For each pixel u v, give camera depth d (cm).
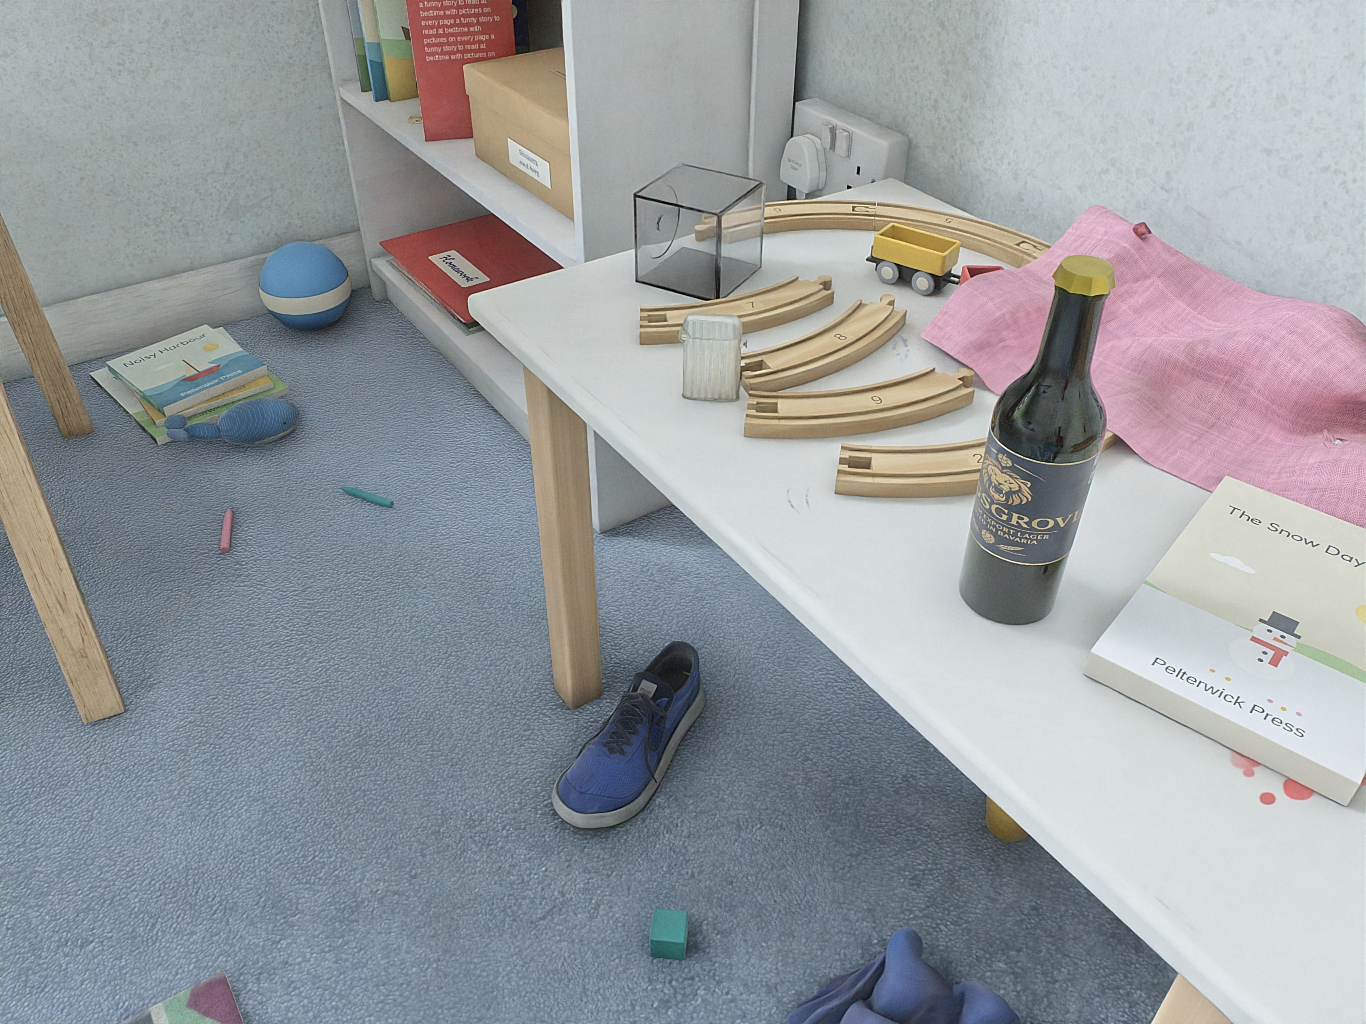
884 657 57.9
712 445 73.1
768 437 73.7
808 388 78.7
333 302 172.4
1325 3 73.3
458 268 170.8
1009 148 99.6
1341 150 75.7
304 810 105.2
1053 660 57.8
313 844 102.3
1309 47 75.1
